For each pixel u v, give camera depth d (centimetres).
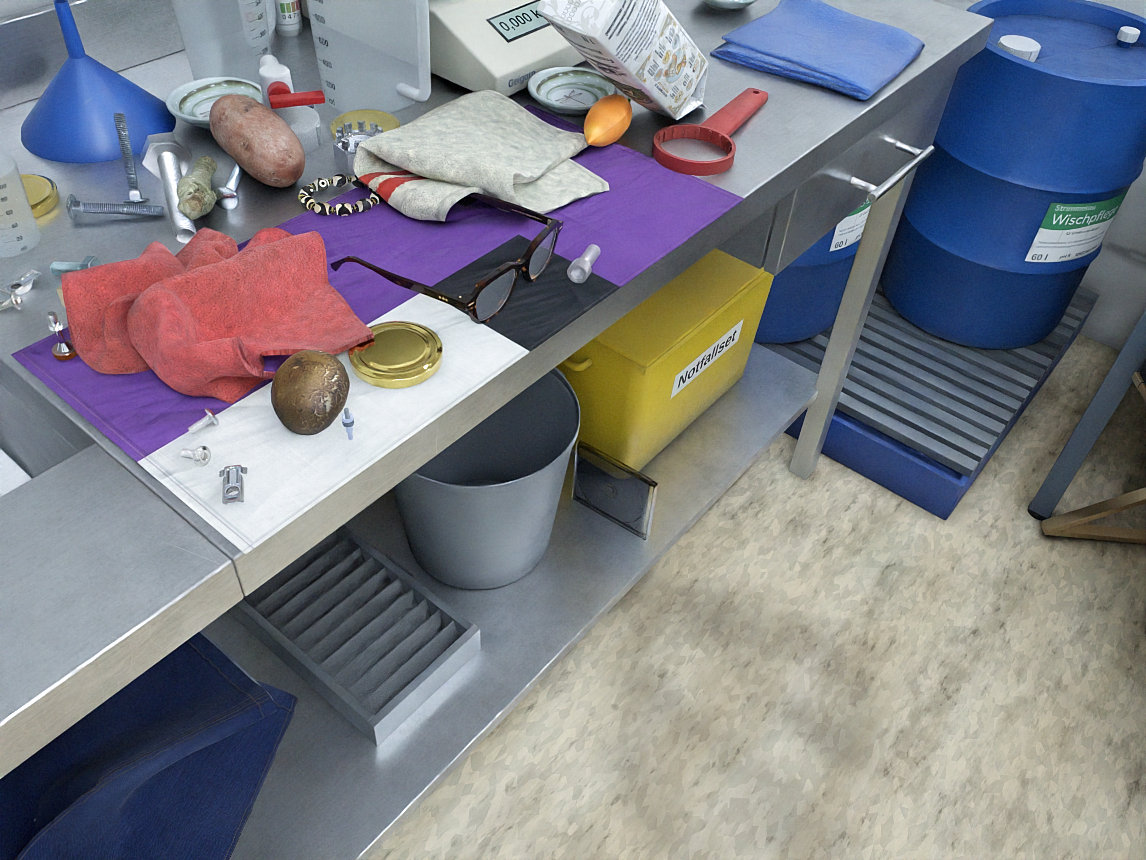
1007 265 187.5
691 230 86.8
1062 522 179.3
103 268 71.0
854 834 138.8
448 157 82.5
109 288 71.1
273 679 126.8
